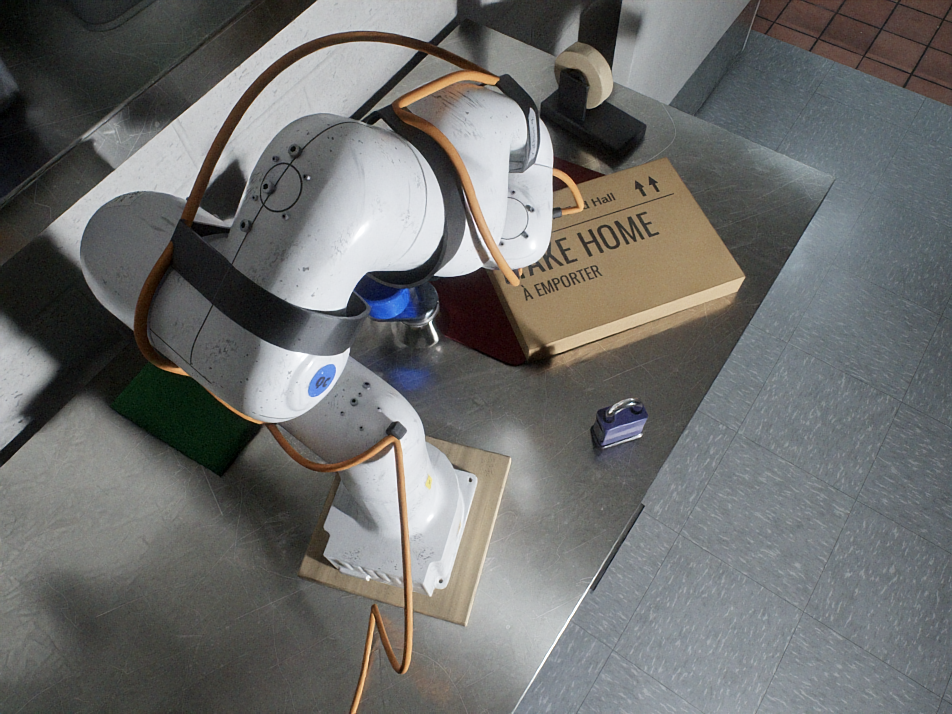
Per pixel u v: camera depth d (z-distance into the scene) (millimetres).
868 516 1663
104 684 736
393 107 395
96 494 833
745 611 1574
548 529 795
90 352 910
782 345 1882
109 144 460
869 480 1703
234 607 768
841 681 1502
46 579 789
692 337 903
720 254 918
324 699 722
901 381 1822
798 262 2004
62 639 758
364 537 705
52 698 731
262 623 759
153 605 771
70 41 483
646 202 960
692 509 1686
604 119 1056
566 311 883
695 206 955
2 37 487
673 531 1663
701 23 1811
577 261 917
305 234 332
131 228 381
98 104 453
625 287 898
